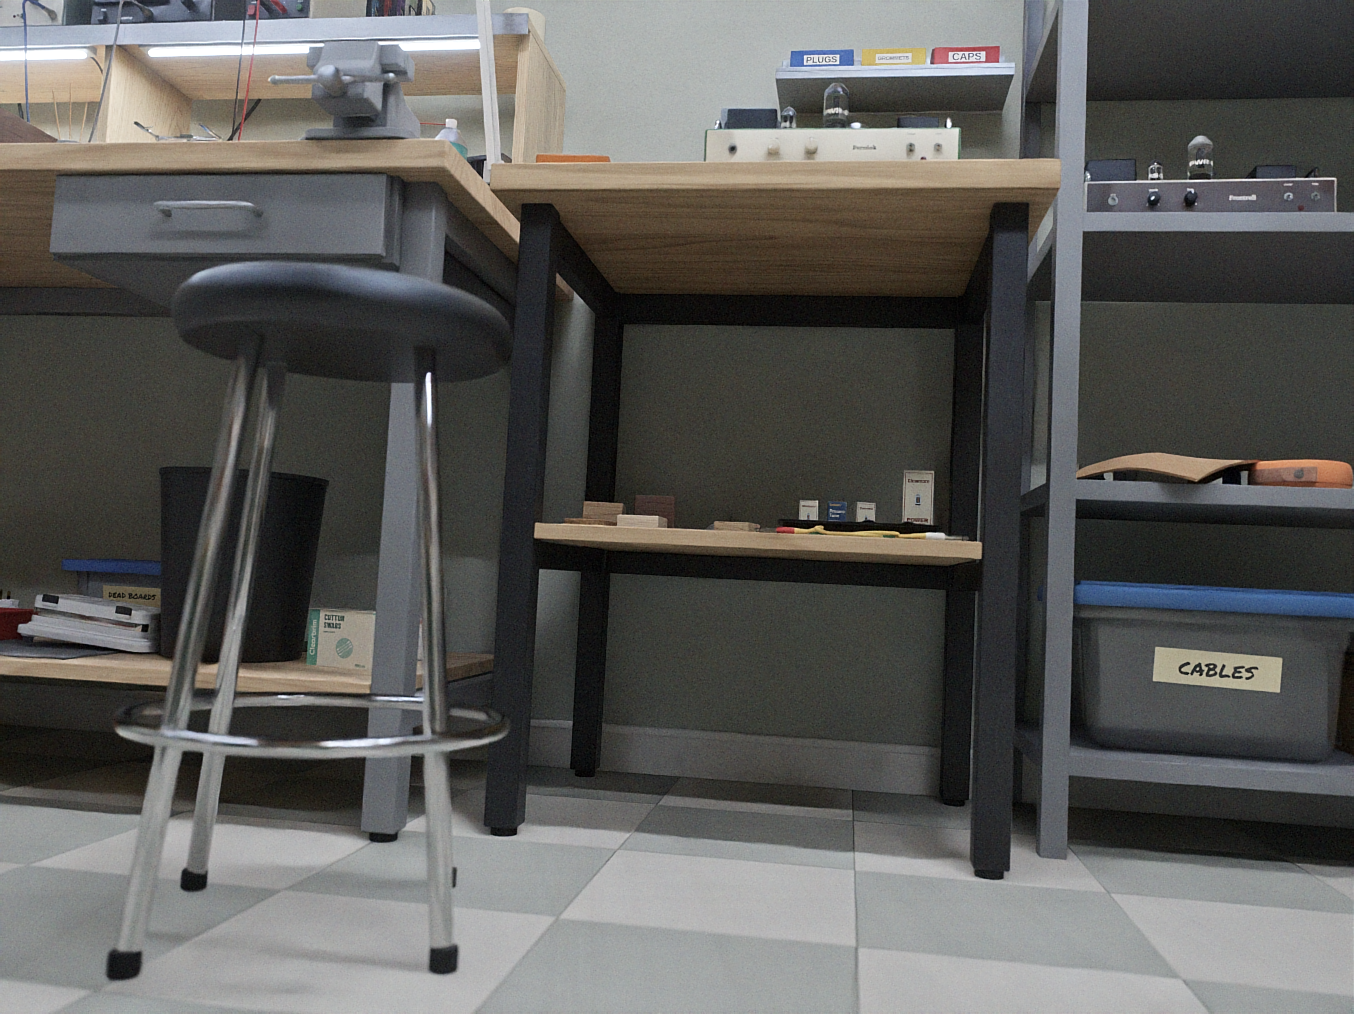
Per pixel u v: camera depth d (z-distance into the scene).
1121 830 1.740
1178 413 1.942
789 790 1.937
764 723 2.008
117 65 1.997
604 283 1.919
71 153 1.513
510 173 1.506
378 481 2.152
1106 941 1.169
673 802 1.782
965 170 1.415
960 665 1.877
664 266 1.836
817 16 2.092
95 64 2.083
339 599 2.146
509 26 1.858
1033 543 1.961
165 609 1.653
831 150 1.494
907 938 1.146
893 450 2.010
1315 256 1.647
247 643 1.636
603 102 2.142
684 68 2.123
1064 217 1.589
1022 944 1.145
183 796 1.646
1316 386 1.911
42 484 2.259
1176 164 1.974
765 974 1.020
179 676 0.972
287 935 1.060
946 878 1.395
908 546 1.439
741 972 1.022
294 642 1.702
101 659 1.584
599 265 1.849
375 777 1.434
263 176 1.478
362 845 1.412
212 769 1.183
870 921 1.199
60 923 1.062
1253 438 1.920
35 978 0.923
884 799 1.898
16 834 1.381
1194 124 1.975
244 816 1.541
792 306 1.974
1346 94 1.910
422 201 1.485
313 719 2.126
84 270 1.585
